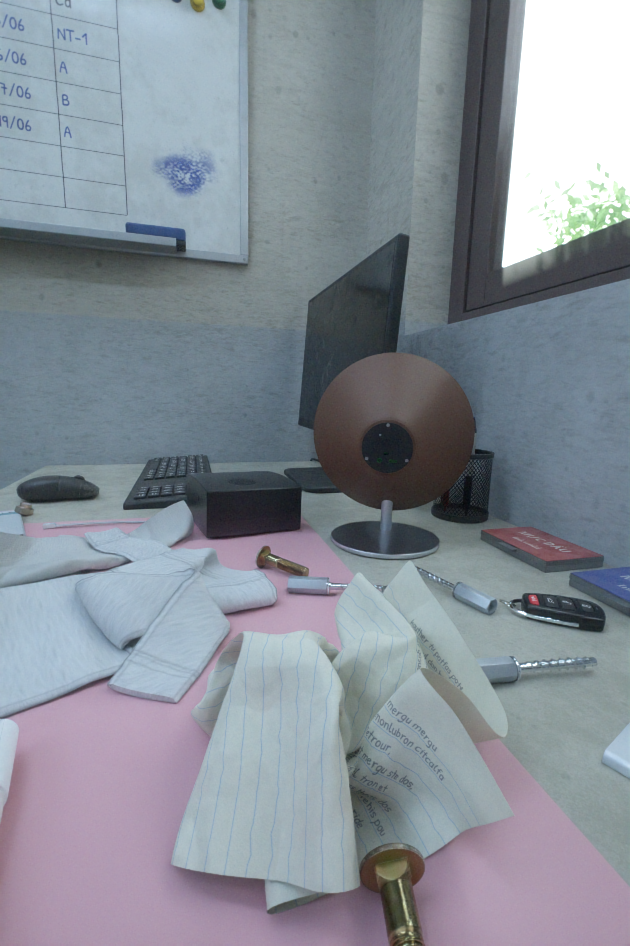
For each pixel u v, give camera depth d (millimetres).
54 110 916
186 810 173
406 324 956
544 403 585
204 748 224
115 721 240
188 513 544
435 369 532
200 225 1027
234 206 1039
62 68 907
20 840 176
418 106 882
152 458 1100
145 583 326
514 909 157
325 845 148
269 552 451
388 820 187
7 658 279
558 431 564
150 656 281
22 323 976
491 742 233
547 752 228
